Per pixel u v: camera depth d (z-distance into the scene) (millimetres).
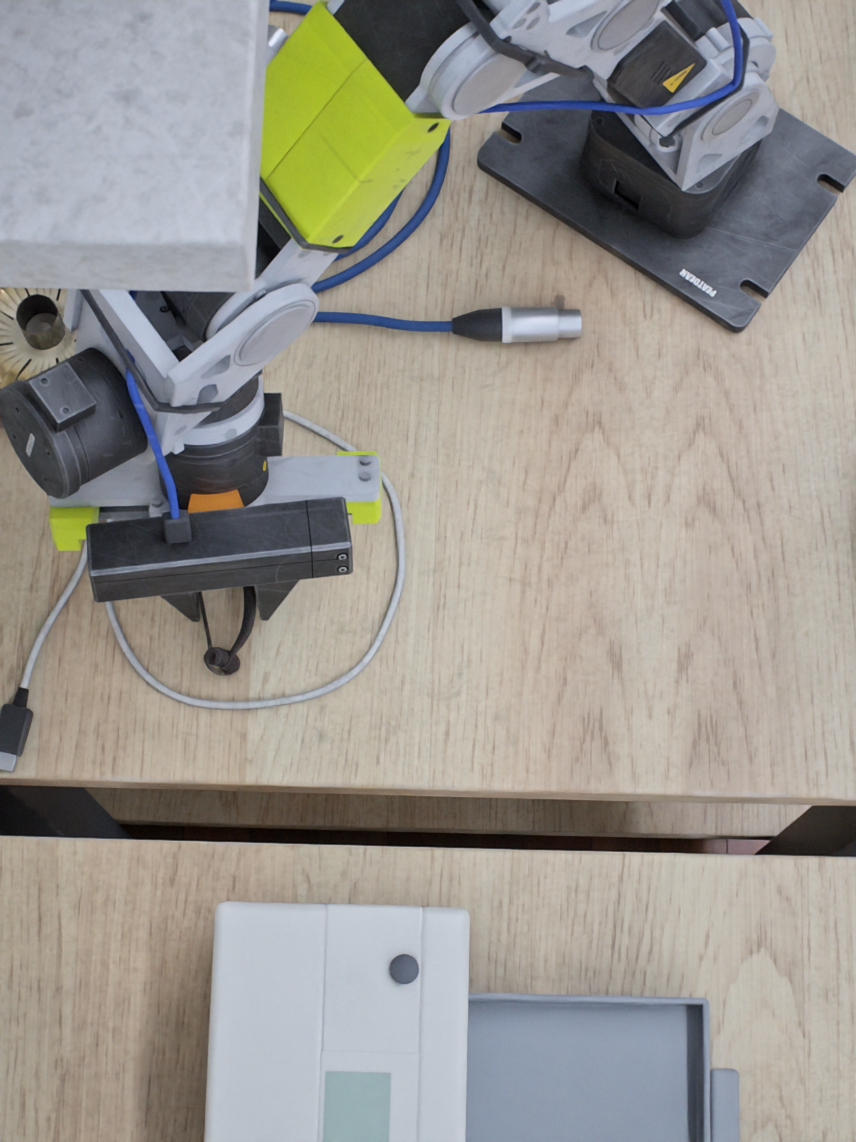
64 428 895
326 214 830
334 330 1127
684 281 1126
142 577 957
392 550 1094
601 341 1126
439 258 1139
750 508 1101
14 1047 1024
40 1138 1013
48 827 1301
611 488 1104
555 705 1072
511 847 1814
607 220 1135
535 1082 1007
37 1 506
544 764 1064
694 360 1123
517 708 1072
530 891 1047
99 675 1075
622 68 899
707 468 1107
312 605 1086
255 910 956
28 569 1090
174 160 495
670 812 1581
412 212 1146
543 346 1125
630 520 1099
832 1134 1015
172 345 912
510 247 1141
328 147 823
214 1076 936
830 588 1090
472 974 1035
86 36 504
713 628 1084
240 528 964
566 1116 1003
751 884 1048
